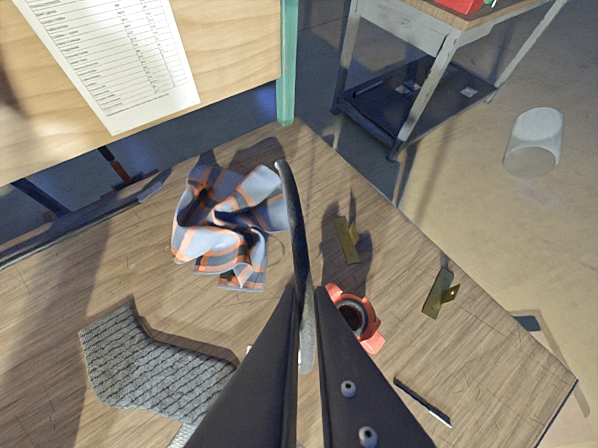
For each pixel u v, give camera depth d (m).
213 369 0.335
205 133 1.827
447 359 0.356
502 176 1.702
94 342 0.347
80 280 0.398
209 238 0.382
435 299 0.397
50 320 0.366
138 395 0.318
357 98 1.863
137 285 0.397
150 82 0.360
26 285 0.391
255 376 0.058
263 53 0.432
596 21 3.095
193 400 0.317
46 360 0.340
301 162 0.538
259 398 0.052
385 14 1.316
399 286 0.408
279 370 0.059
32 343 0.350
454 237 1.451
